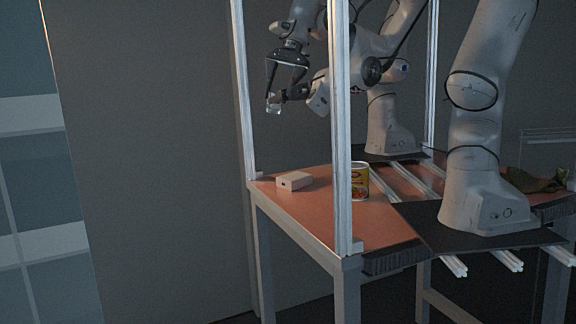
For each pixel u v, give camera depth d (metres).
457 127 0.931
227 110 1.920
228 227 2.053
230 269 2.110
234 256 2.103
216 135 1.925
